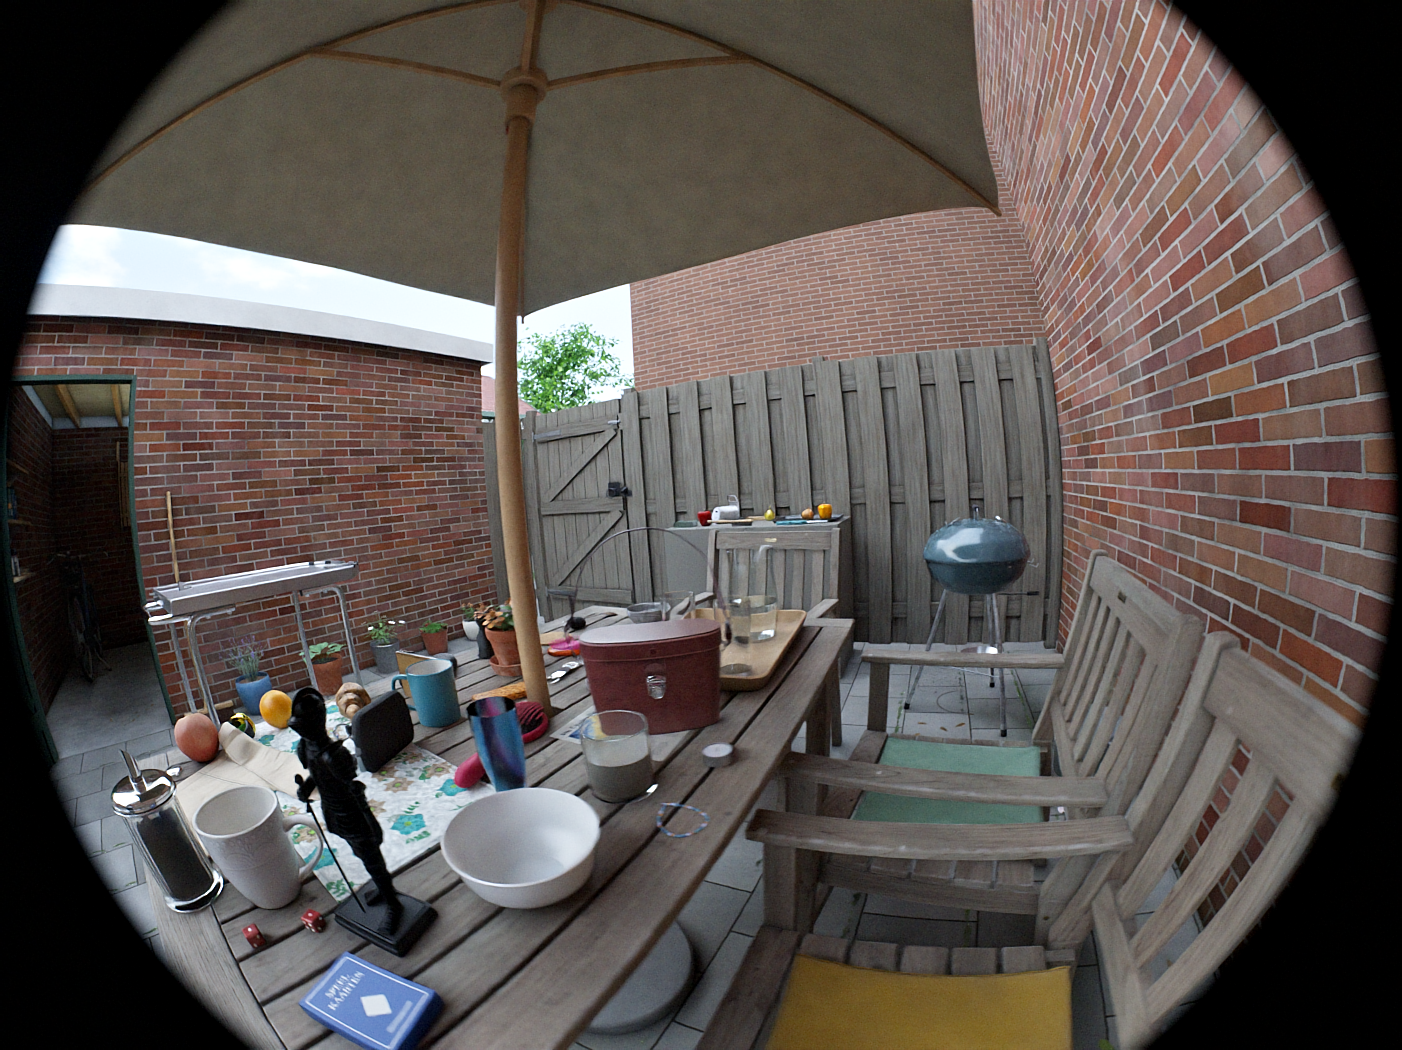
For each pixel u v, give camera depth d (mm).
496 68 802
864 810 772
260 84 481
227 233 698
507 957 251
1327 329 297
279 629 2232
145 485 1481
